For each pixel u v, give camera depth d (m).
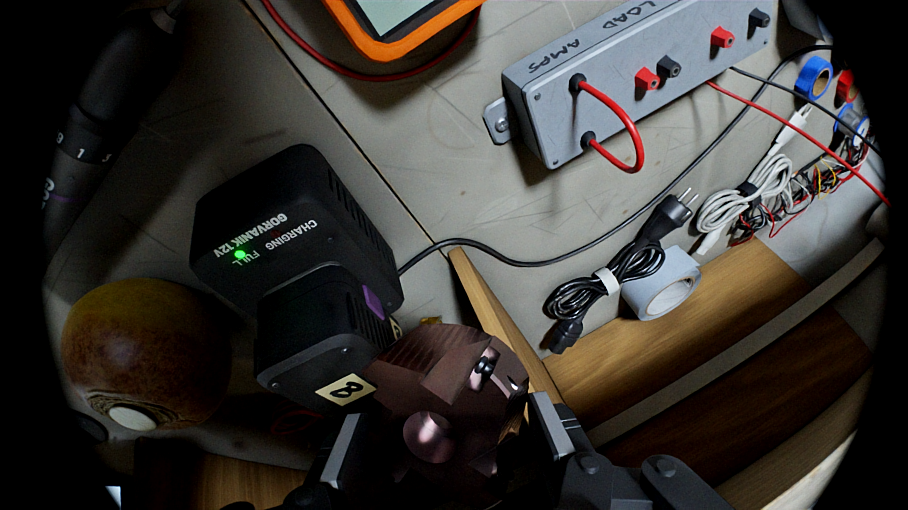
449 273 0.386
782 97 0.379
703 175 0.427
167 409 0.220
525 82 0.233
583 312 0.491
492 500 0.109
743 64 0.324
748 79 0.341
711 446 0.469
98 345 0.192
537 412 0.121
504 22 0.230
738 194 0.476
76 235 0.216
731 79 0.333
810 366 0.464
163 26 0.141
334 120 0.237
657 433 0.505
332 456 0.108
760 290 0.549
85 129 0.140
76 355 0.188
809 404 0.441
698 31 0.236
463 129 0.275
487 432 0.106
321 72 0.214
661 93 0.264
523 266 0.415
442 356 0.119
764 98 0.369
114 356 0.195
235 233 0.196
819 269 0.532
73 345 0.189
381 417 0.123
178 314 0.232
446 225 0.337
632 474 0.094
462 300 0.428
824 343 0.470
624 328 0.606
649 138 0.351
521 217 0.365
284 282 0.228
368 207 0.294
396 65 0.227
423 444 0.120
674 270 0.494
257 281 0.222
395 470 0.117
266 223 0.197
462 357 0.122
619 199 0.401
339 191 0.241
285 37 0.193
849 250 0.523
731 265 0.589
